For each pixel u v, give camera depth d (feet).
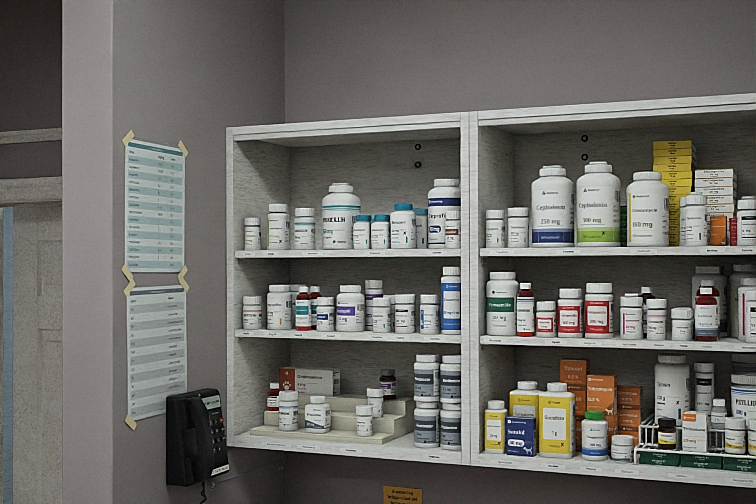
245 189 8.271
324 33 8.880
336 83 8.830
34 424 11.364
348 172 8.746
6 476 12.310
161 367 7.306
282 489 8.918
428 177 8.454
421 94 8.516
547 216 7.138
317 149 8.866
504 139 7.913
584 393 7.325
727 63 7.551
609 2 7.899
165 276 7.367
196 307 7.732
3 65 10.919
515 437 7.201
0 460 11.360
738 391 6.847
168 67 7.416
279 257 8.131
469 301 7.309
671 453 6.806
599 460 6.982
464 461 7.312
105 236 6.830
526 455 7.167
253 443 8.005
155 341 7.242
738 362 7.479
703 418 6.718
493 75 8.268
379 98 8.668
